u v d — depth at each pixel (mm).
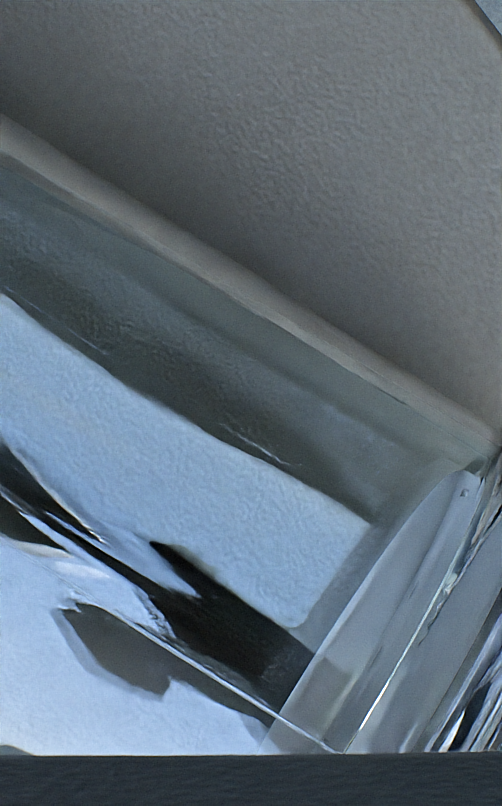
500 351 267
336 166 267
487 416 267
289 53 267
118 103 267
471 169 267
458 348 267
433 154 267
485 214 267
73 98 267
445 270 267
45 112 267
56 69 267
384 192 267
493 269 267
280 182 267
